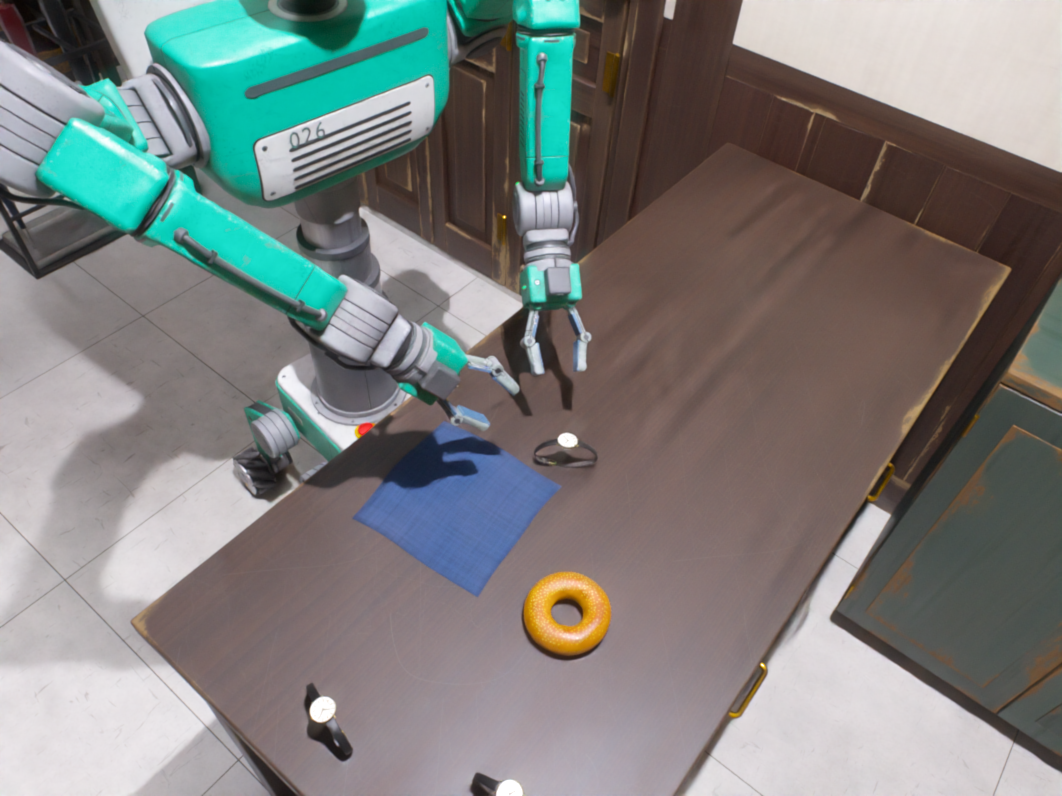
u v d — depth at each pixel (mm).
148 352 2253
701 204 1545
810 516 1093
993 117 1370
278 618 953
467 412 992
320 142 1121
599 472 1119
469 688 913
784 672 1762
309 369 1714
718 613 992
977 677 1621
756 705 1711
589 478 1112
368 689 905
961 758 1665
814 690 1740
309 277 789
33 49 2248
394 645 940
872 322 1356
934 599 1570
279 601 967
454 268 2564
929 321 1366
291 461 1980
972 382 1687
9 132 630
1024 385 1196
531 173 1046
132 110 981
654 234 1475
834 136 1567
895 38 1395
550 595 961
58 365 2202
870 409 1227
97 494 1946
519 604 983
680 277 1401
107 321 2321
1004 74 1323
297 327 836
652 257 1432
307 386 1683
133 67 1073
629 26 1707
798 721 1694
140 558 1844
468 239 2481
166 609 951
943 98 1403
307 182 1152
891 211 1582
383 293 1543
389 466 1104
